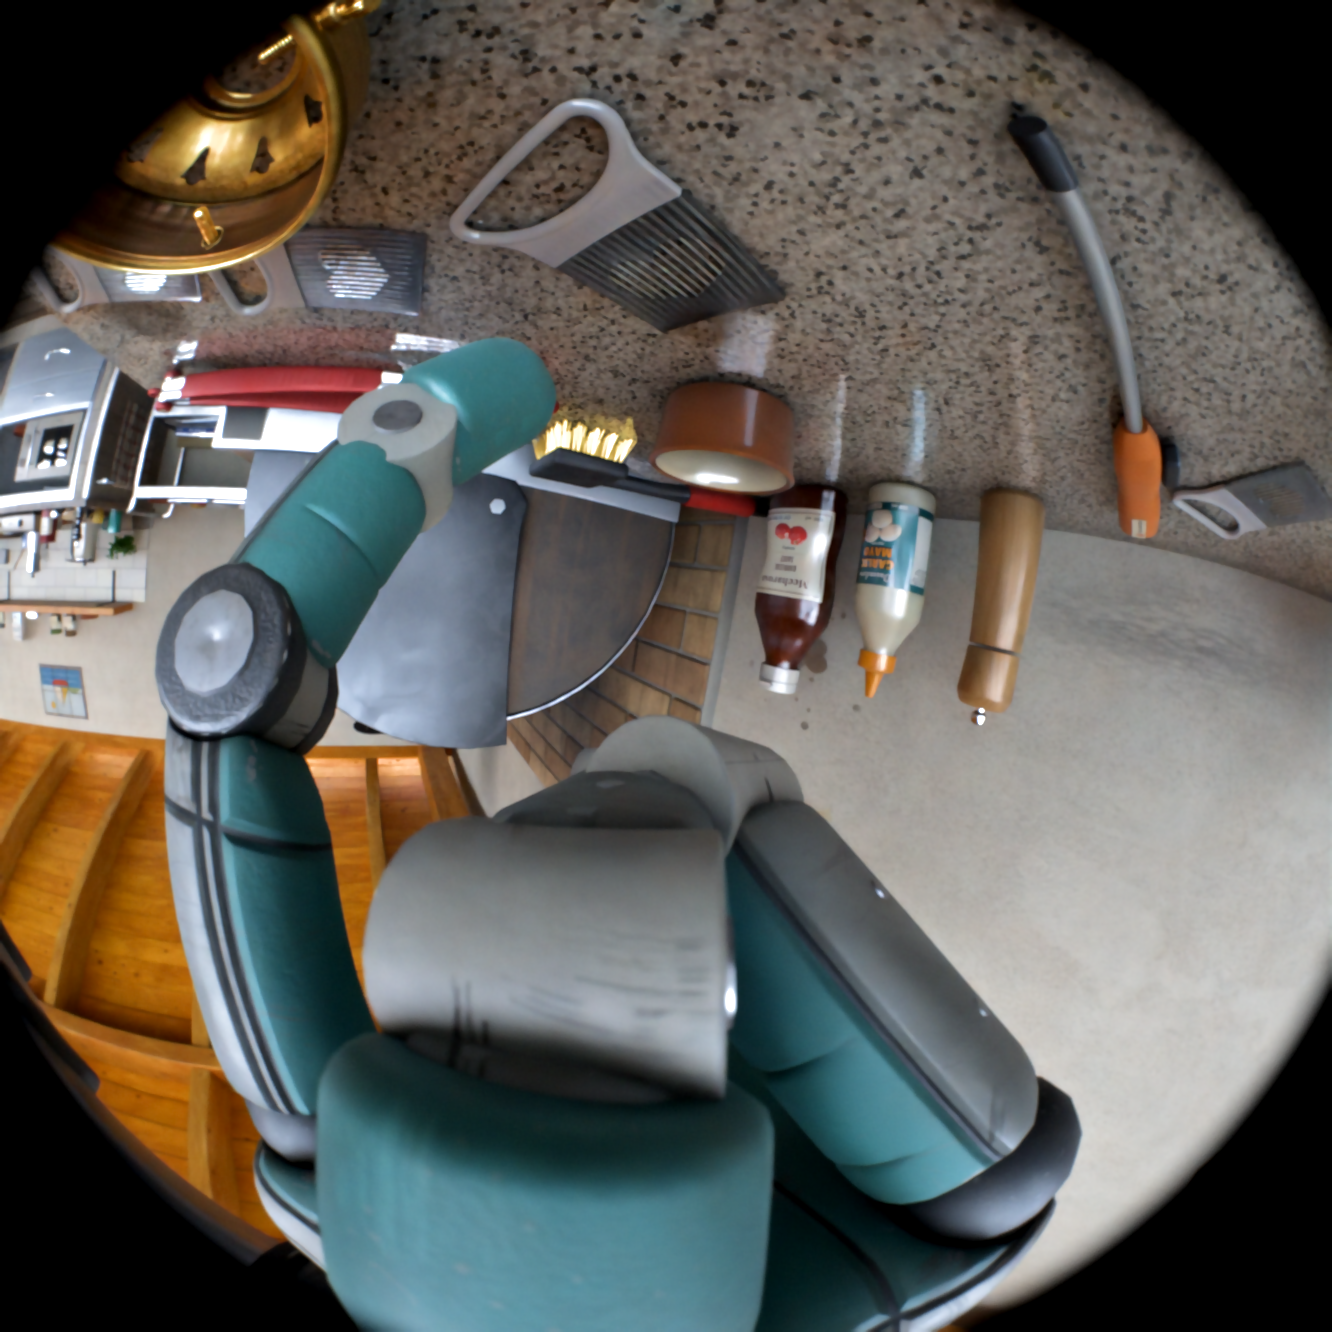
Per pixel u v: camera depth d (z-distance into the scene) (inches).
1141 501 4.78
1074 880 8.91
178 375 4.53
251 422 9.13
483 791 68.57
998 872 11.43
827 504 14.30
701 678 23.68
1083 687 9.77
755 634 22.17
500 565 16.43
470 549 15.54
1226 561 4.74
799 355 6.51
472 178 2.56
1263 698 3.65
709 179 2.75
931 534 11.91
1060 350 3.38
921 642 15.04
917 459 9.67
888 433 8.74
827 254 3.67
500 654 17.27
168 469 37.66
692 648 24.42
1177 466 3.23
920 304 4.02
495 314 6.03
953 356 4.90
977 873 12.10
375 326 5.83
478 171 2.46
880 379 6.50
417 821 78.75
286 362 6.35
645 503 20.25
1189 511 4.30
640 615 21.66
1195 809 5.55
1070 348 3.20
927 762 14.51
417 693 15.42
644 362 7.87
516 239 3.76
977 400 5.85
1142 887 6.59
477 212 3.23
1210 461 2.73
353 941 46.40
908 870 14.48
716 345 6.77
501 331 6.70
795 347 6.27
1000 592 9.58
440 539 14.73
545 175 2.71
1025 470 7.65
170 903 28.93
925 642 14.90
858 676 17.32
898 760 15.54
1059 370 3.80
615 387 9.33
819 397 7.99
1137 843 7.23
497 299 5.53
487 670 17.06
